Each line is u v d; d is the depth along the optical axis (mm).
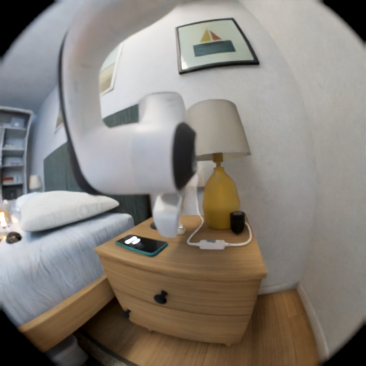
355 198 209
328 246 329
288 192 511
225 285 212
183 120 199
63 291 192
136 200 636
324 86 251
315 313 221
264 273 187
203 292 226
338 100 209
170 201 287
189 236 393
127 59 695
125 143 133
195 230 437
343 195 275
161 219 264
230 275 205
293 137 484
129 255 288
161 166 135
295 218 505
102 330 307
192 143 151
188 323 247
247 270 205
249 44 451
